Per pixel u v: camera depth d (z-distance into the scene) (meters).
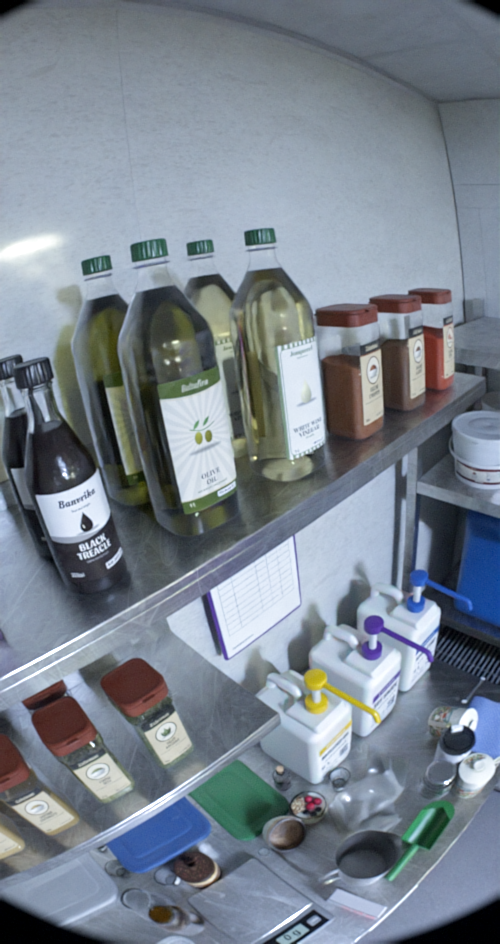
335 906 0.535
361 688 0.867
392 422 0.642
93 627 0.340
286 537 0.475
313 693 0.775
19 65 0.373
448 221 1.193
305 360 0.479
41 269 0.513
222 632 0.846
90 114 0.477
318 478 0.522
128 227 0.578
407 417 0.652
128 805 0.462
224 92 0.602
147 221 0.593
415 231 1.070
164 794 0.480
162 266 0.631
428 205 1.097
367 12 0.512
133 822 0.448
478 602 1.327
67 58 0.413
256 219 0.724
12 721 0.591
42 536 0.421
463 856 1.068
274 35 0.616
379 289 1.004
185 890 0.603
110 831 0.423
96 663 0.693
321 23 0.577
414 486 1.166
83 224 0.533
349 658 0.905
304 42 0.667
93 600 0.371
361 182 0.885
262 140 0.684
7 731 0.570
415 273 1.103
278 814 0.778
